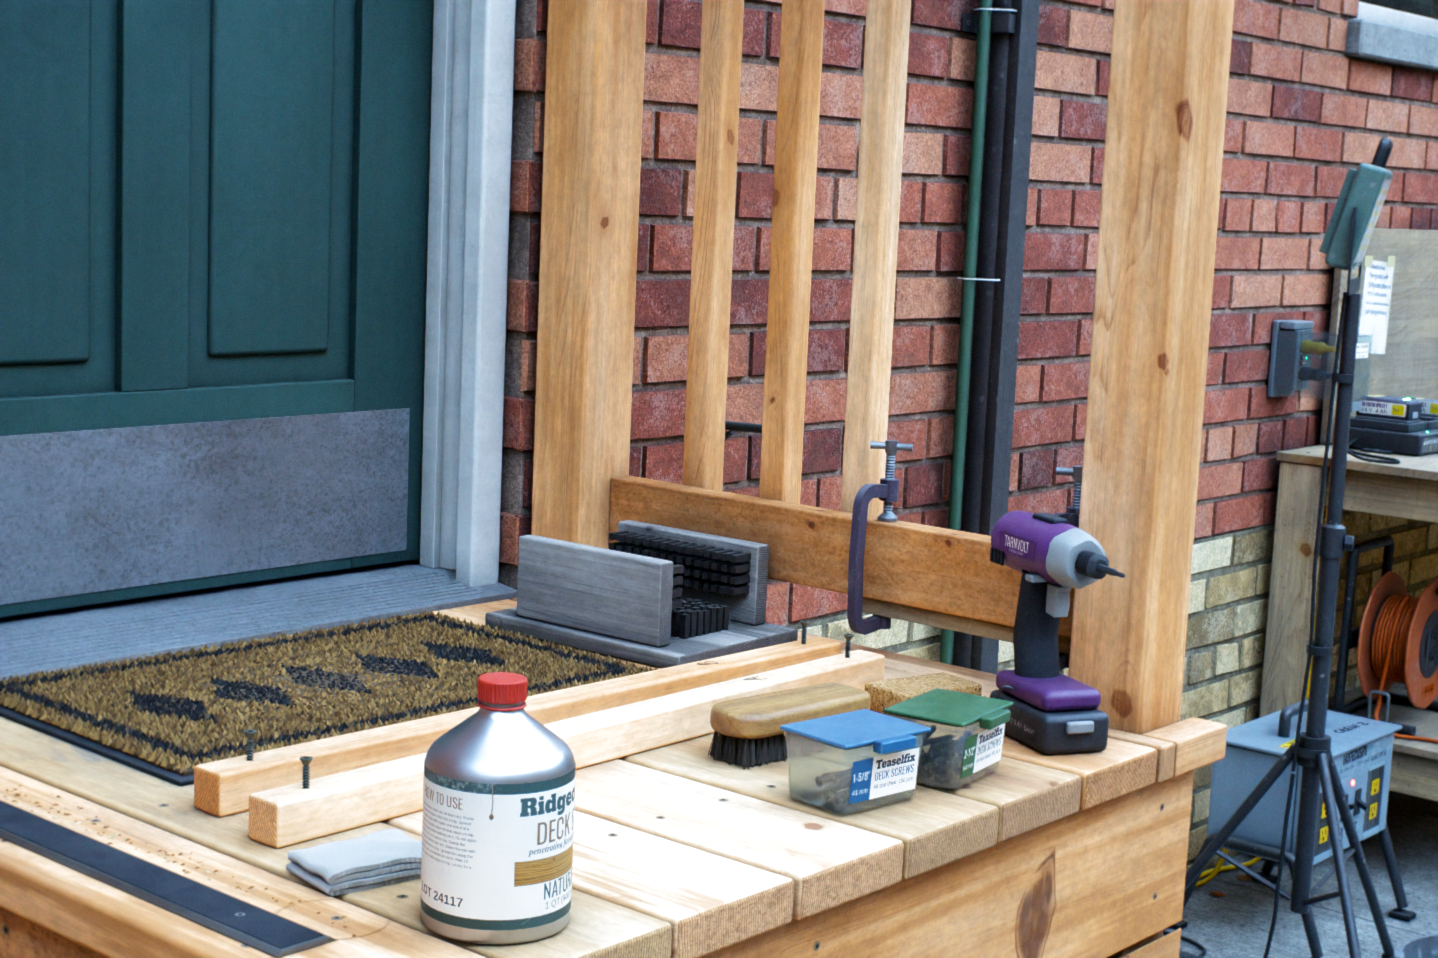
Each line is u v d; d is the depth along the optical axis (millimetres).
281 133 2492
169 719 1961
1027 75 3302
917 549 2347
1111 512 2124
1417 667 4304
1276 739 3884
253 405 2504
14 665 2159
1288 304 4288
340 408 2606
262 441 2519
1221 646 4252
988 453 3372
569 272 2595
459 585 2659
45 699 2021
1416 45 4540
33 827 1656
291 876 1590
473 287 2618
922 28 3218
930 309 3316
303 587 2561
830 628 3220
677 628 2389
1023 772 1960
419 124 2645
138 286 2362
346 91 2568
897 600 2371
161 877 1554
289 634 2403
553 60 2584
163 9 2341
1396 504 4183
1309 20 4202
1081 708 2037
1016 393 3541
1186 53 2031
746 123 2920
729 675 2177
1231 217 4051
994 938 1919
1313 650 3515
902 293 3253
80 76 2279
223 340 2466
